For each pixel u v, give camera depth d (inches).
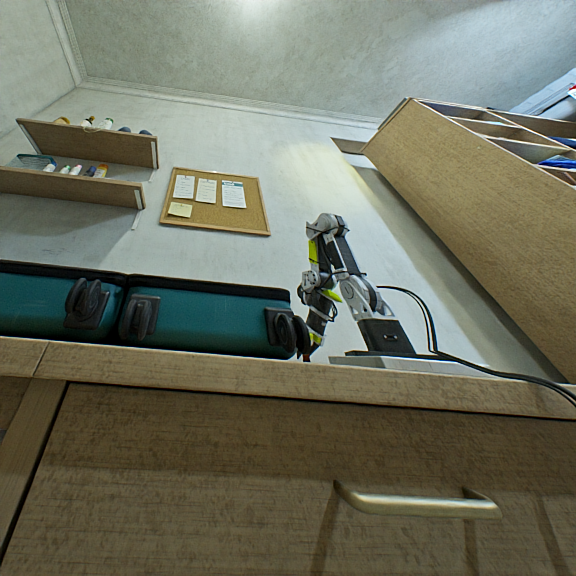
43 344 9.38
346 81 76.21
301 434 9.09
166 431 8.69
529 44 64.47
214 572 6.70
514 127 49.76
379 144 64.60
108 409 8.94
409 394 9.68
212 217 42.09
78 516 7.11
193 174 51.10
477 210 40.64
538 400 10.11
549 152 43.63
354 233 44.15
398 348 16.07
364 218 47.81
